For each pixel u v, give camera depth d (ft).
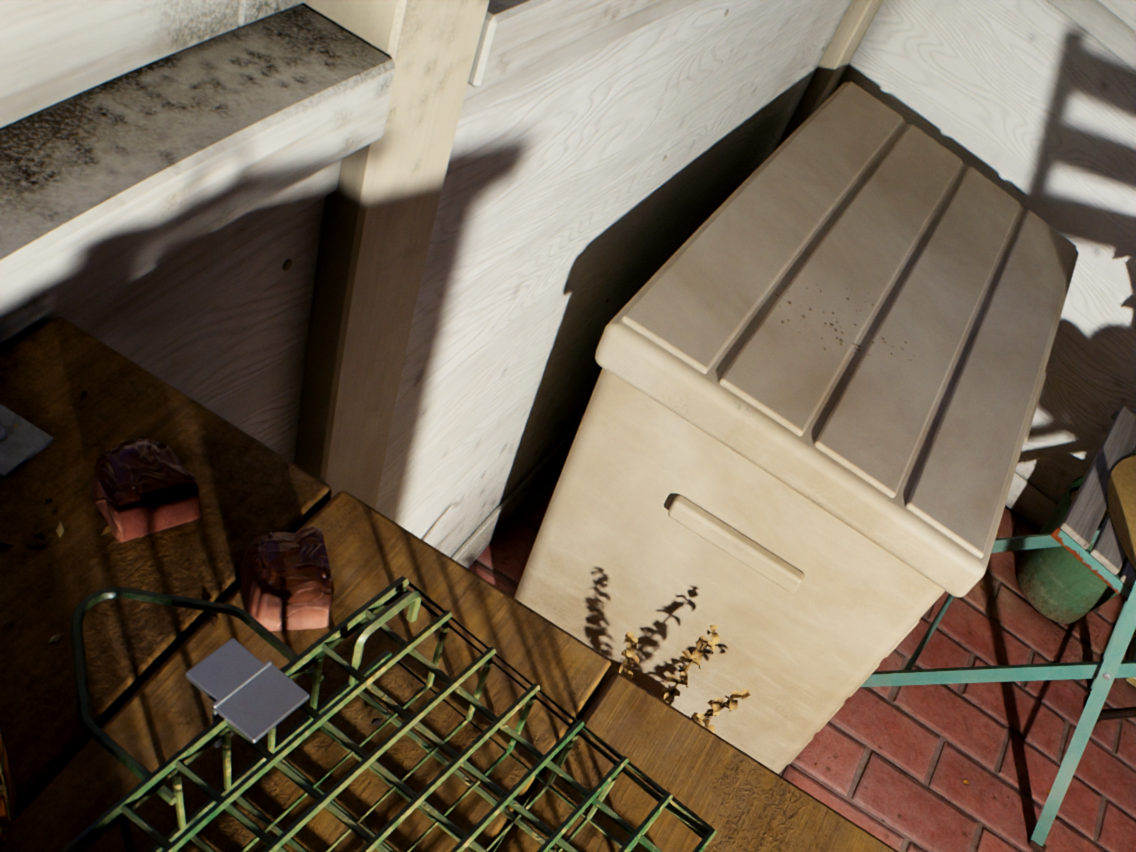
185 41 1.249
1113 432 4.569
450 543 3.966
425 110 1.668
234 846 0.987
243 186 1.322
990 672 4.676
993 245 4.366
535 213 2.676
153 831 0.819
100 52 1.127
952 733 5.392
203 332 1.614
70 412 1.077
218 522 1.117
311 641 1.116
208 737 0.875
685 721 1.319
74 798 0.927
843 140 4.157
